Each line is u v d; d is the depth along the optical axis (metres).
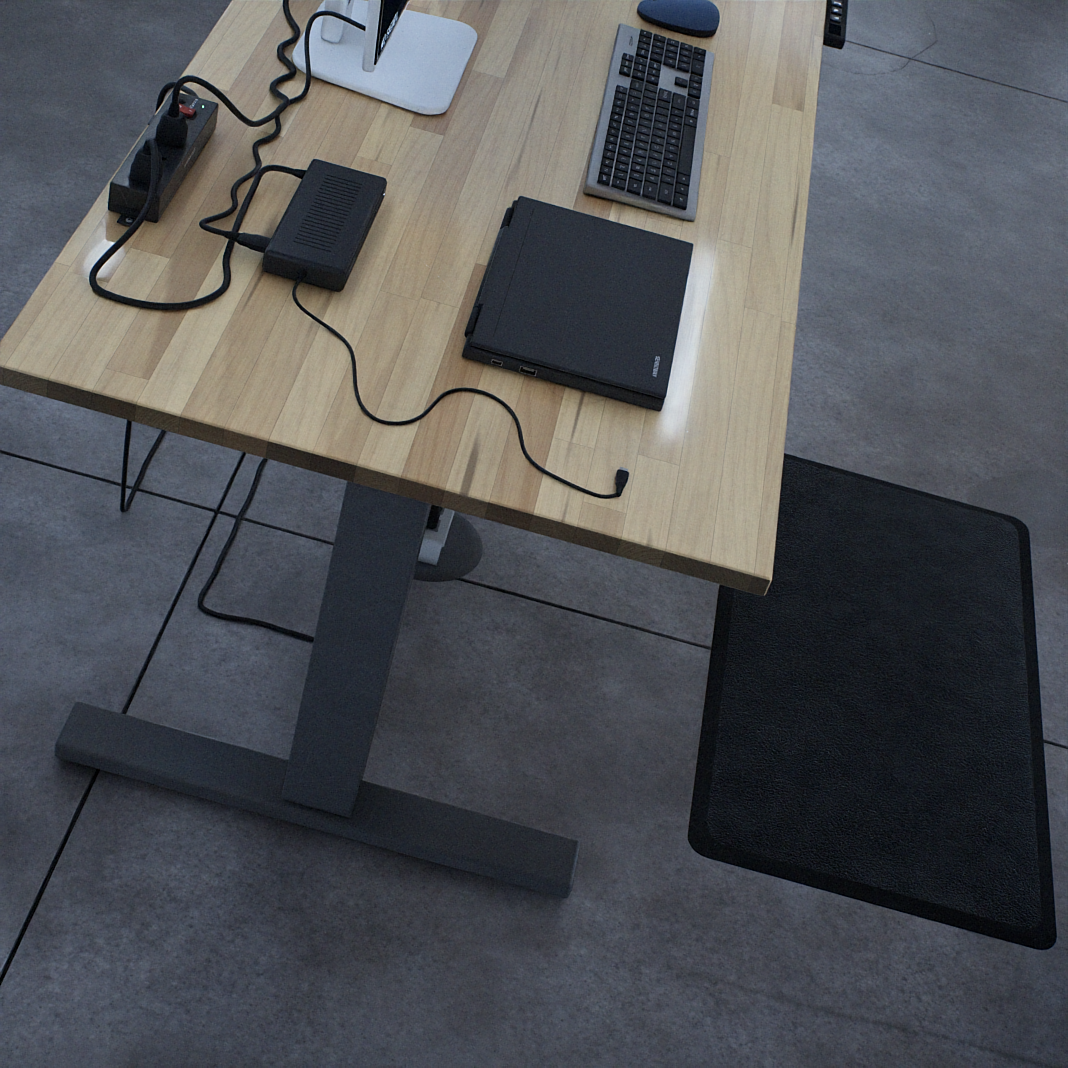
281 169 2.033
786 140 2.355
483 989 2.206
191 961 2.153
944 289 3.610
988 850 2.527
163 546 2.648
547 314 1.920
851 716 2.666
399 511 1.972
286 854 2.293
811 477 3.065
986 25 4.580
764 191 2.248
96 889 2.199
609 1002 2.229
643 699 2.617
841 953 2.356
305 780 2.271
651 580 2.807
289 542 2.707
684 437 1.851
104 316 1.805
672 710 2.613
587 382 1.863
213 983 2.138
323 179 2.011
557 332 1.900
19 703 2.383
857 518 3.009
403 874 2.307
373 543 2.007
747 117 2.379
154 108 3.510
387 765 2.432
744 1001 2.270
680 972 2.283
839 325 3.438
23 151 3.314
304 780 2.272
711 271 2.090
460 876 2.323
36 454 2.736
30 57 3.555
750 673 2.689
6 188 3.219
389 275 1.955
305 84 2.192
